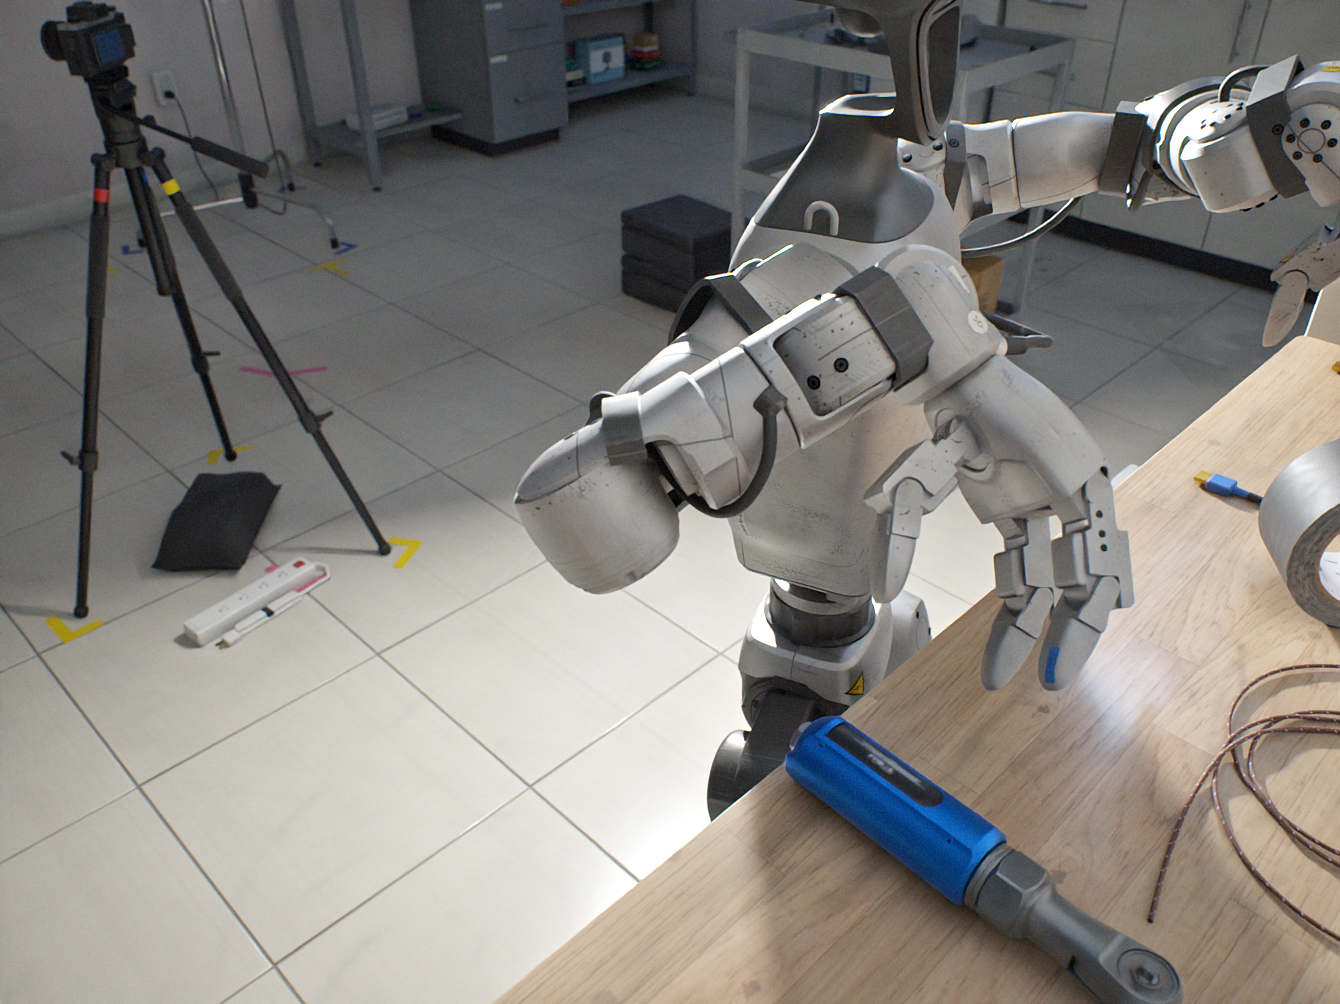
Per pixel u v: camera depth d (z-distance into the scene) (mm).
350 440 2680
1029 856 569
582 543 515
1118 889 552
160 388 2909
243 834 1693
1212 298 3366
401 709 1917
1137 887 553
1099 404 2813
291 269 3592
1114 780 611
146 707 1922
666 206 3310
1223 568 771
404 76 4694
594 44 4982
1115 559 499
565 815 1721
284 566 2203
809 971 516
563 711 1910
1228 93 668
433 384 2921
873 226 688
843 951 524
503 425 2738
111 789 1768
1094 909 543
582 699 1935
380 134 4370
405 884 1616
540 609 2142
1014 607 563
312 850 1667
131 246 3775
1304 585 705
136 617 2127
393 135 4756
